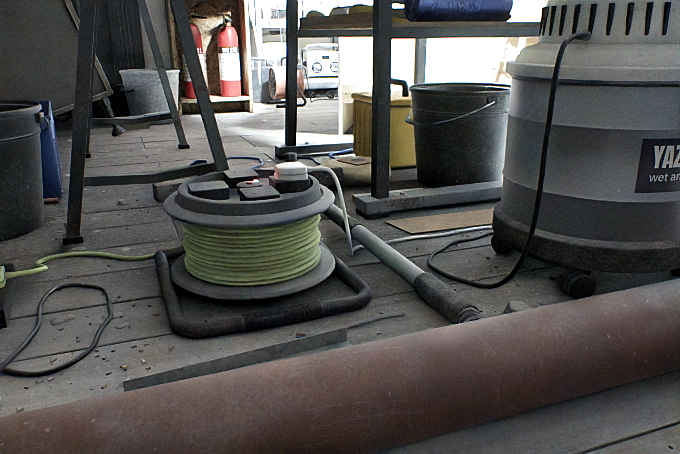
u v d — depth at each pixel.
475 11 1.409
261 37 3.808
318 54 4.141
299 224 0.935
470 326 0.640
